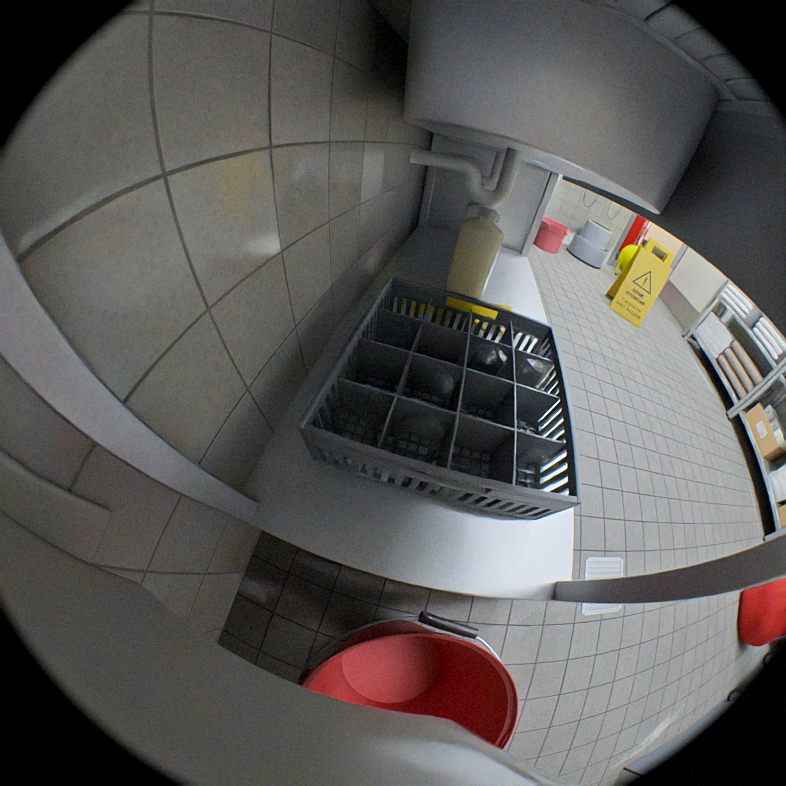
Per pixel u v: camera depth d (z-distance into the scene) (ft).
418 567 1.017
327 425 1.317
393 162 1.942
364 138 1.284
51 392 0.182
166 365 0.624
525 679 0.934
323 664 0.589
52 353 0.177
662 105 0.341
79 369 0.240
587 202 6.034
